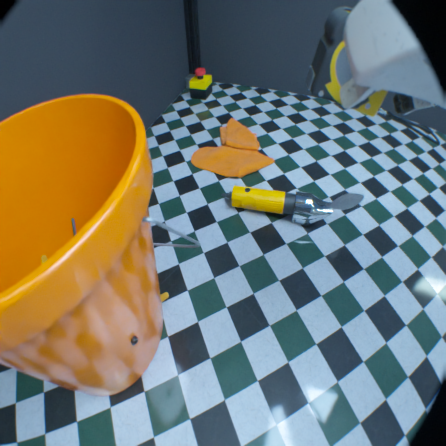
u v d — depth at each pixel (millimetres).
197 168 640
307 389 325
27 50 375
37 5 361
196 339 380
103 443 302
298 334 372
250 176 604
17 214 309
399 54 106
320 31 714
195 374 350
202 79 861
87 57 503
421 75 128
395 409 292
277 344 366
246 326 387
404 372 318
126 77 636
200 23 853
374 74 125
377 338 354
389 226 481
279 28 761
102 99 262
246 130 696
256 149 650
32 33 373
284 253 463
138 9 608
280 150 661
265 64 854
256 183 587
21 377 355
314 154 642
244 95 883
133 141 248
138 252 221
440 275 401
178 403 329
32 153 297
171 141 728
